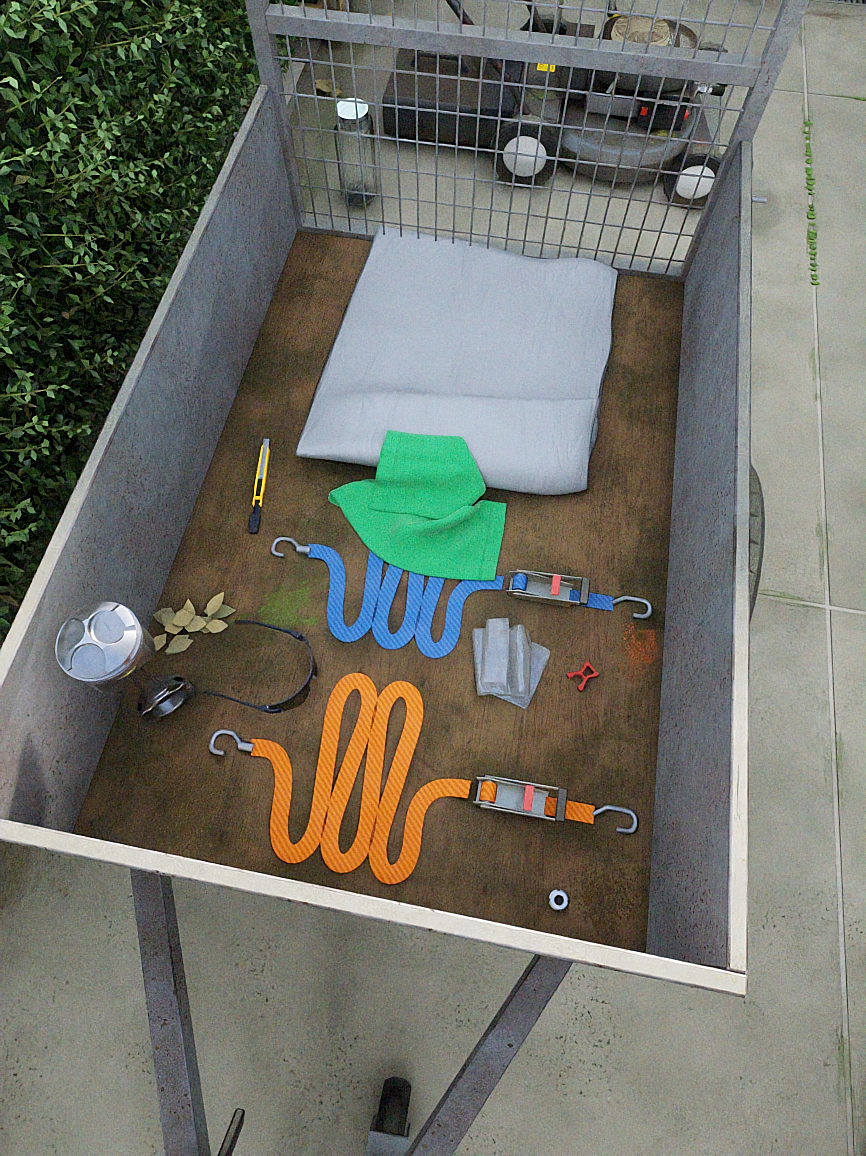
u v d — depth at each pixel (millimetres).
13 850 1423
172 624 1176
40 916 1374
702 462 1124
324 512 1278
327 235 1564
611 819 1061
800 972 1331
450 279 1499
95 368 1617
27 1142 1229
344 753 1102
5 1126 1238
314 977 1330
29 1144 1228
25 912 1377
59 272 1483
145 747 1107
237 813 1066
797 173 2233
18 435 1362
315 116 2355
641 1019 1300
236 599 1209
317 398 1360
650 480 1303
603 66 1176
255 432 1349
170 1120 927
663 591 1212
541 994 984
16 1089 1260
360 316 1458
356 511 1267
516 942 725
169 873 753
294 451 1332
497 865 1035
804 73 2444
